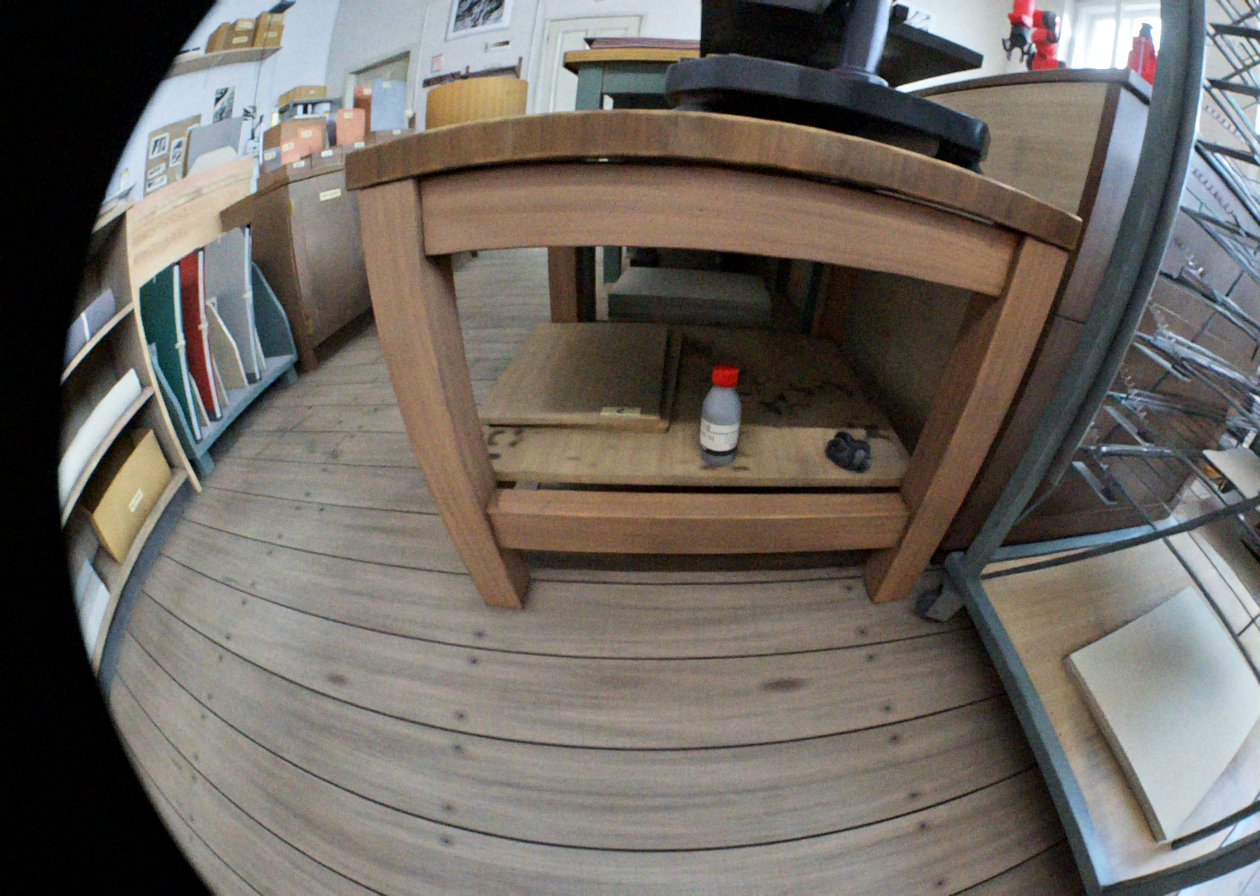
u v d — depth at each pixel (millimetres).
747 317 1235
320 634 424
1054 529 803
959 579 635
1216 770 298
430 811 308
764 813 428
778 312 1385
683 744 490
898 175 320
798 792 457
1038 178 482
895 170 317
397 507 689
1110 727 398
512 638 557
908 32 321
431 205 270
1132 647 504
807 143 296
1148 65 296
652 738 489
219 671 239
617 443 613
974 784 471
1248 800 241
